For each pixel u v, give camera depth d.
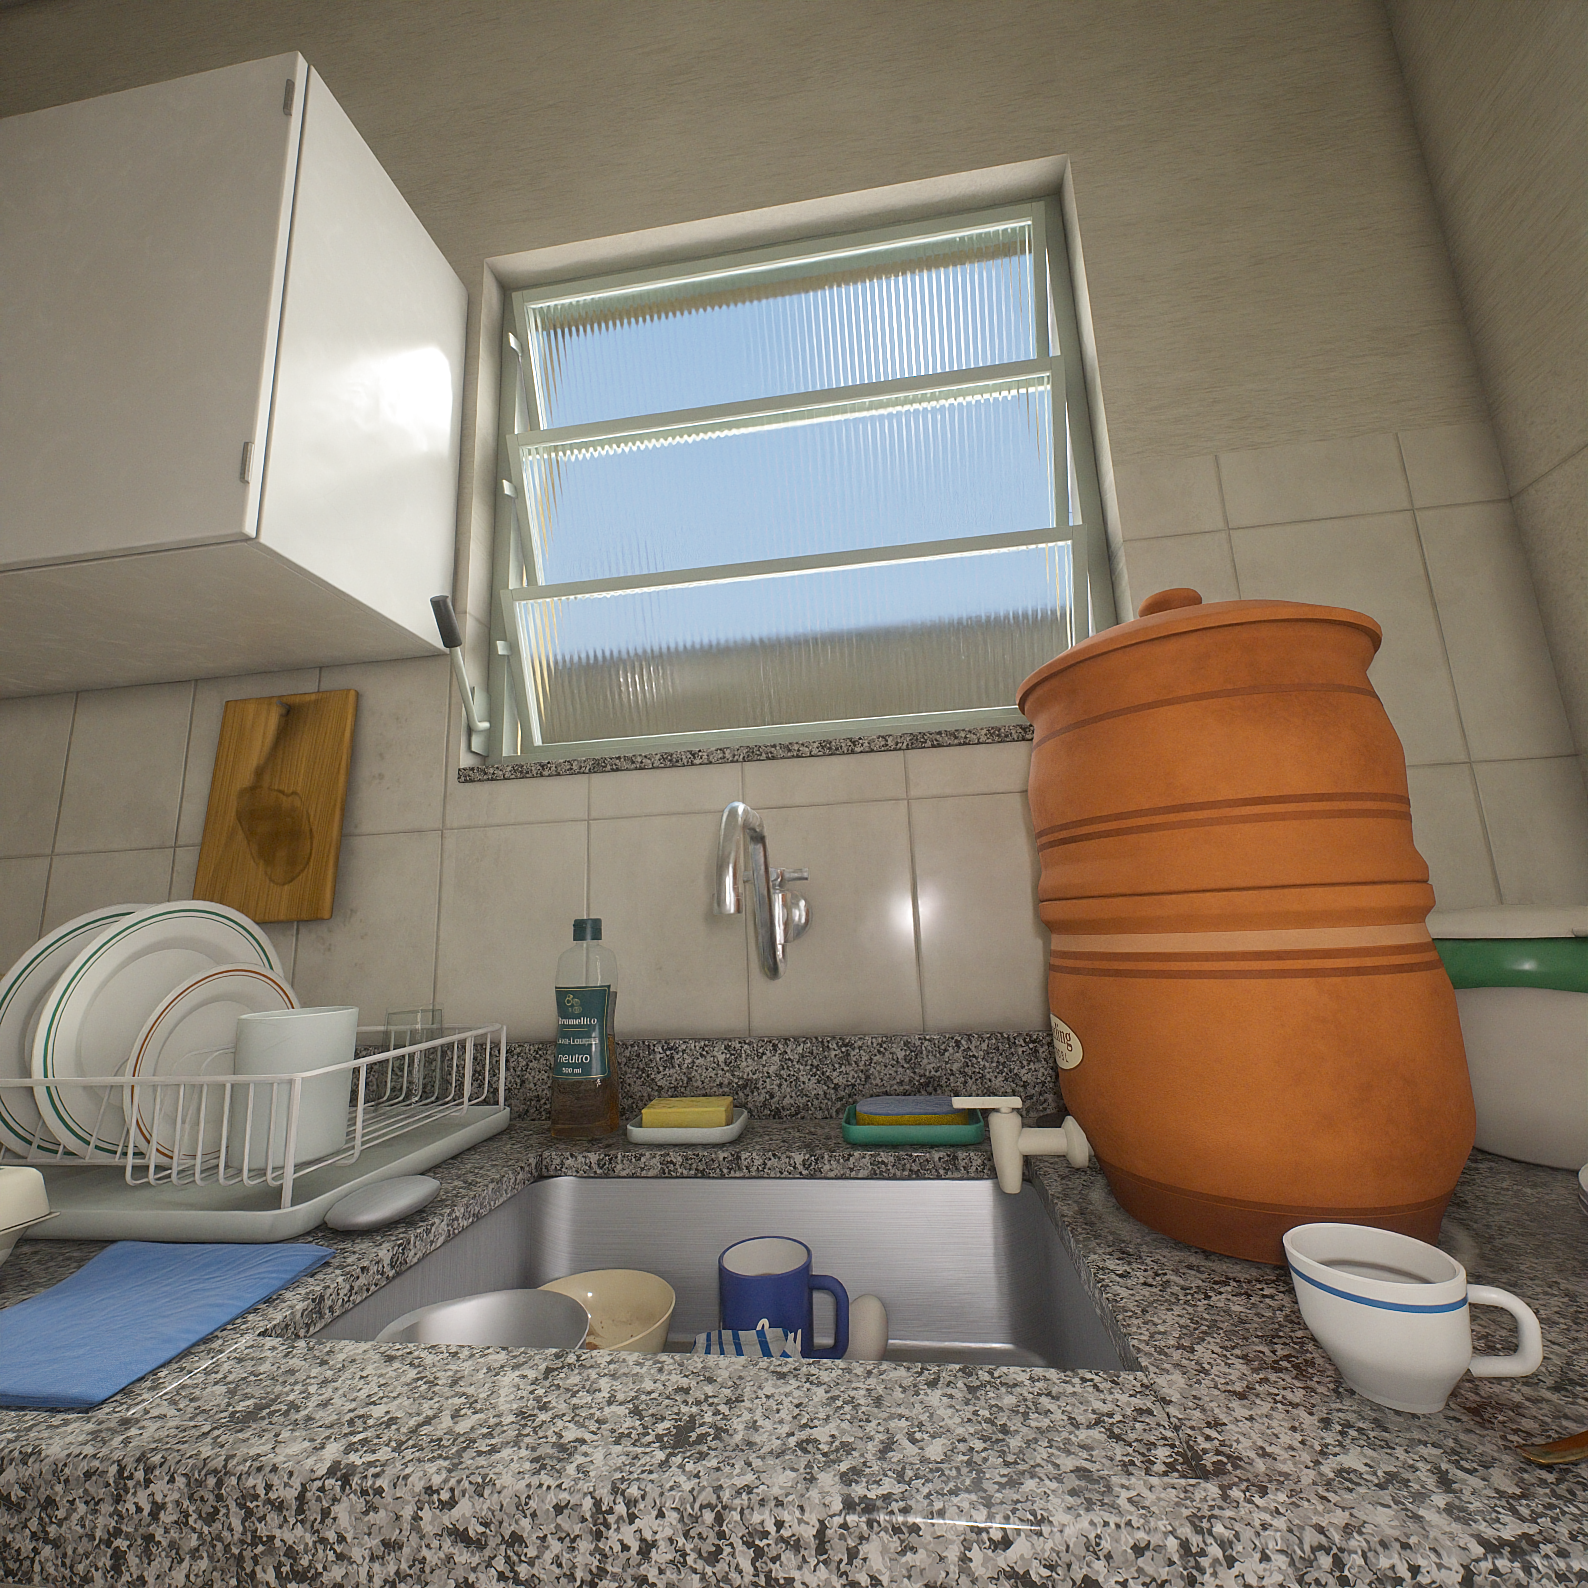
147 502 0.695
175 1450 0.291
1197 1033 0.424
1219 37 0.980
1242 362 0.890
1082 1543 0.236
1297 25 0.965
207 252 0.745
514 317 1.137
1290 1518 0.236
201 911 0.748
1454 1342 0.287
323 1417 0.319
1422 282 0.875
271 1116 0.534
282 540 0.714
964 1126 0.667
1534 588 0.793
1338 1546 0.227
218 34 1.280
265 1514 0.275
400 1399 0.329
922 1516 0.245
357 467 0.824
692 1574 0.251
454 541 1.004
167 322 0.735
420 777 0.952
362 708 0.984
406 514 0.905
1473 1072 0.591
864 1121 0.695
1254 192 0.930
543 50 1.158
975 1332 0.623
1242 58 0.968
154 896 0.978
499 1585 0.259
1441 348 0.857
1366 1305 0.295
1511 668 0.782
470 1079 0.807
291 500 0.728
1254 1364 0.328
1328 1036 0.399
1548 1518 0.232
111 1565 0.280
